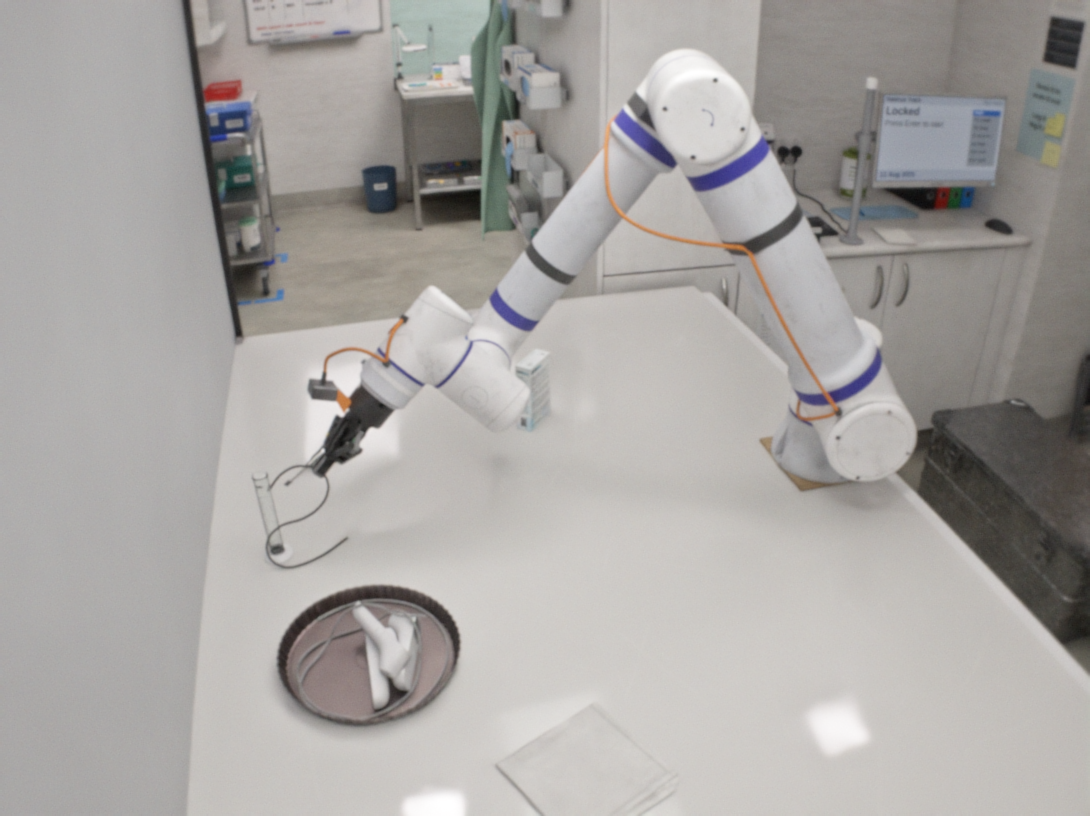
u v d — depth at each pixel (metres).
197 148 1.838
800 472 1.608
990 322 2.849
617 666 1.229
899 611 1.304
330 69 5.374
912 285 2.685
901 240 2.587
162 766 0.940
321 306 4.361
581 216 1.372
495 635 1.287
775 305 1.243
